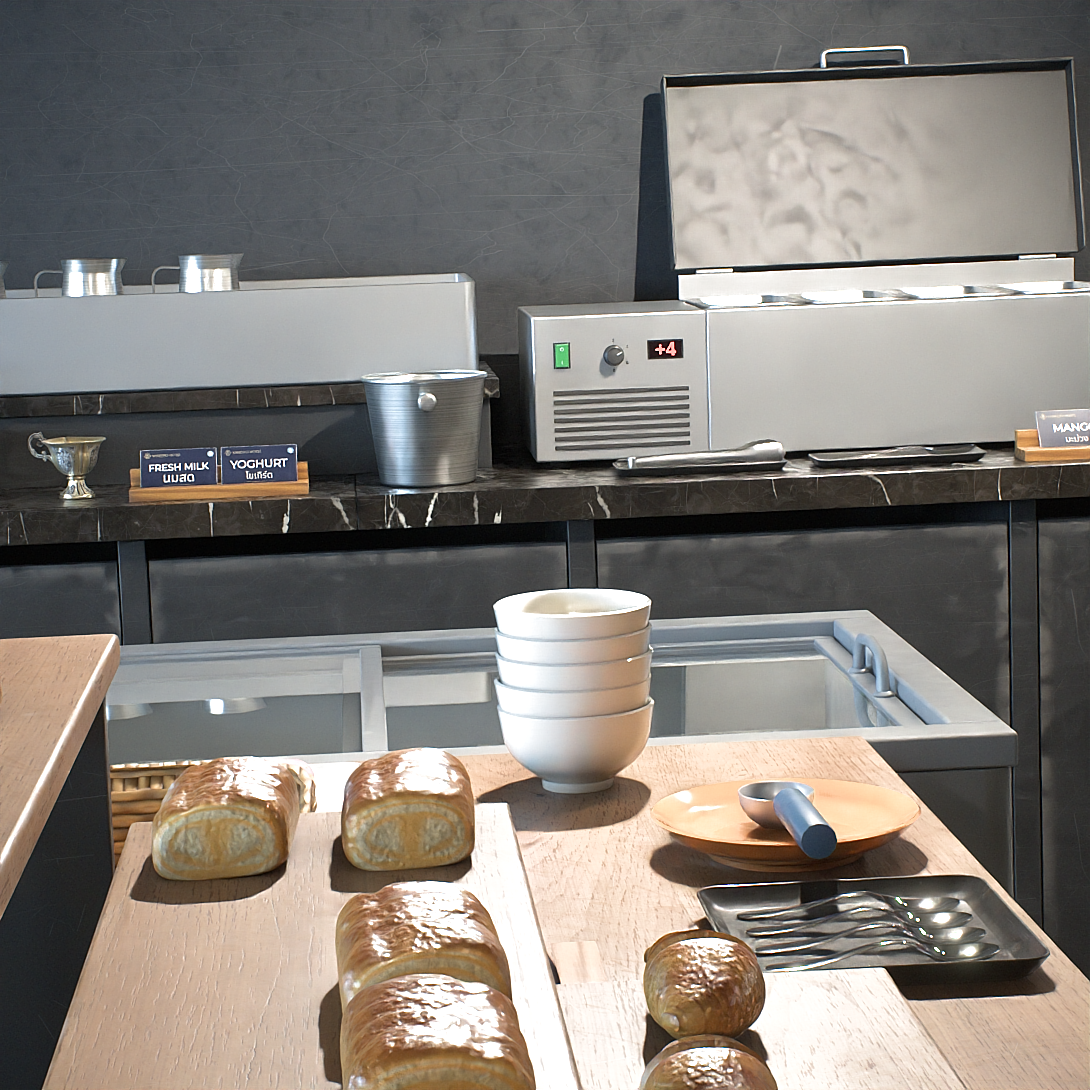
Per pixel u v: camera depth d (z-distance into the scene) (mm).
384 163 4435
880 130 4412
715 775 1994
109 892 1126
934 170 4408
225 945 1040
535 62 4430
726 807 1826
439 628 3890
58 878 1207
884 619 3932
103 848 1206
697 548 3899
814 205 4389
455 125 4435
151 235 4426
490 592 3888
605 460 4166
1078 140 4388
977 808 2207
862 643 2525
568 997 1249
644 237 4480
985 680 3954
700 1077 1020
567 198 4463
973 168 4412
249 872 1138
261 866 1138
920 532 3918
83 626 3856
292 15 4394
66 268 4183
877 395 4076
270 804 1140
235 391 4065
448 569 3880
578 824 1861
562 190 4461
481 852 1165
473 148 4442
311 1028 935
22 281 4423
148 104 4398
